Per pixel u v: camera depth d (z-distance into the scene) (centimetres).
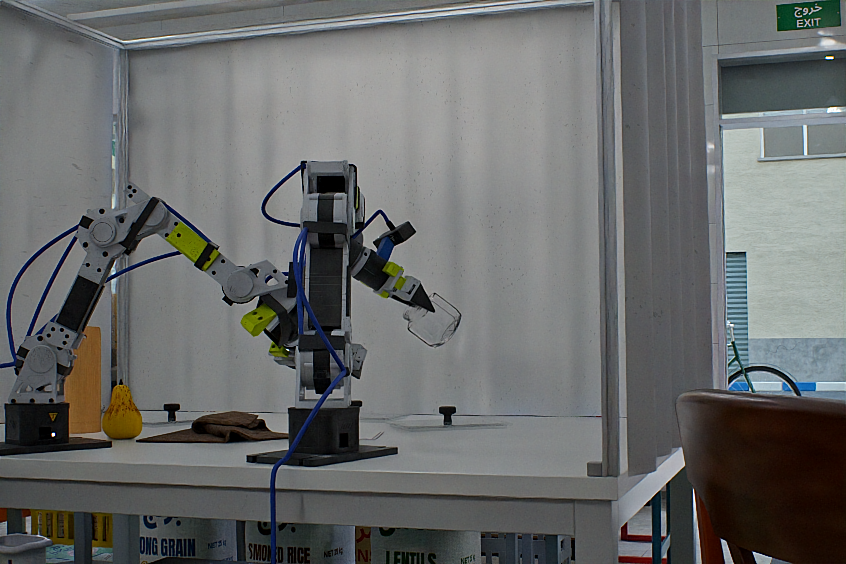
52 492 176.5
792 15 648.4
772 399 83.5
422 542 275.4
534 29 262.9
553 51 261.3
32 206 263.7
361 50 276.4
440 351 267.2
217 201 287.8
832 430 78.0
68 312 190.0
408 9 725.7
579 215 258.8
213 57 288.9
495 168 265.3
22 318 256.9
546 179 260.3
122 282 290.5
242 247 283.8
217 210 287.7
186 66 291.7
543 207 260.4
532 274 262.2
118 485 172.9
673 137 189.3
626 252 149.8
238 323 283.6
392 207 272.0
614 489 148.7
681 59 206.8
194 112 289.9
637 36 155.1
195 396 286.4
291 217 280.8
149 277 292.7
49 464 175.7
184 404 288.4
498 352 263.6
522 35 264.3
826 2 642.4
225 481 166.2
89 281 190.6
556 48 261.2
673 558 242.1
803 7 646.5
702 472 96.4
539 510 152.7
